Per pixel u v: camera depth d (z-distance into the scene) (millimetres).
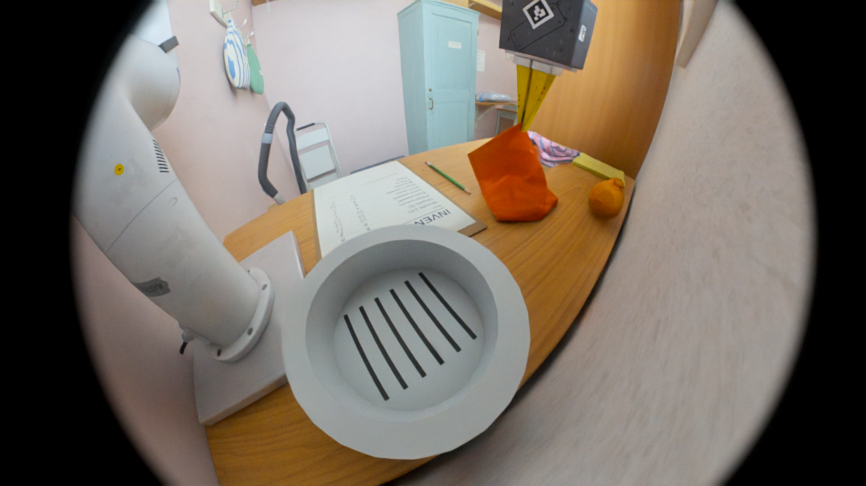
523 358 68
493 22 1522
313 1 587
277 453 59
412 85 1480
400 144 2039
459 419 52
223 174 306
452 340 100
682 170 84
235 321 106
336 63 1111
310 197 342
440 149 512
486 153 269
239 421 65
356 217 278
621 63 309
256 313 131
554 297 181
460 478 56
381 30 1102
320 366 69
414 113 1680
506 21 135
